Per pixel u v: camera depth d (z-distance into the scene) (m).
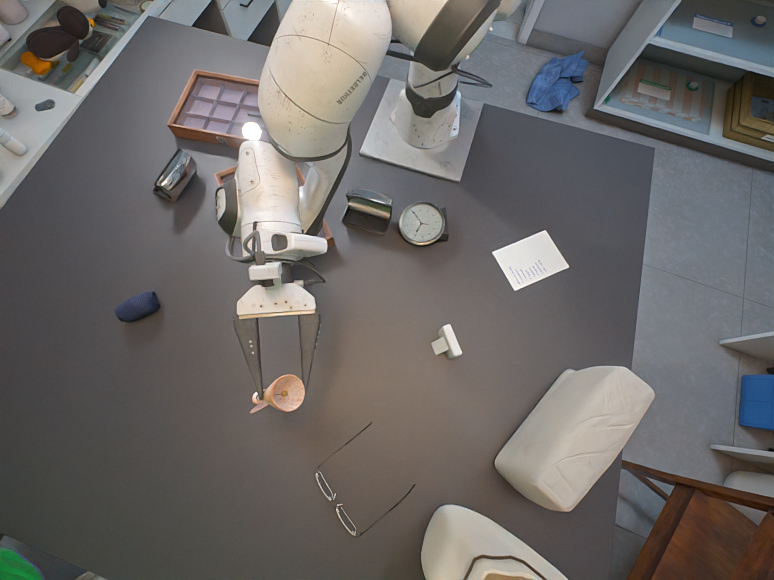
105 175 0.858
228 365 0.719
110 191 0.844
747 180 1.838
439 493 0.649
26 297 0.761
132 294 0.764
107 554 0.617
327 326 0.745
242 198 0.480
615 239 0.812
